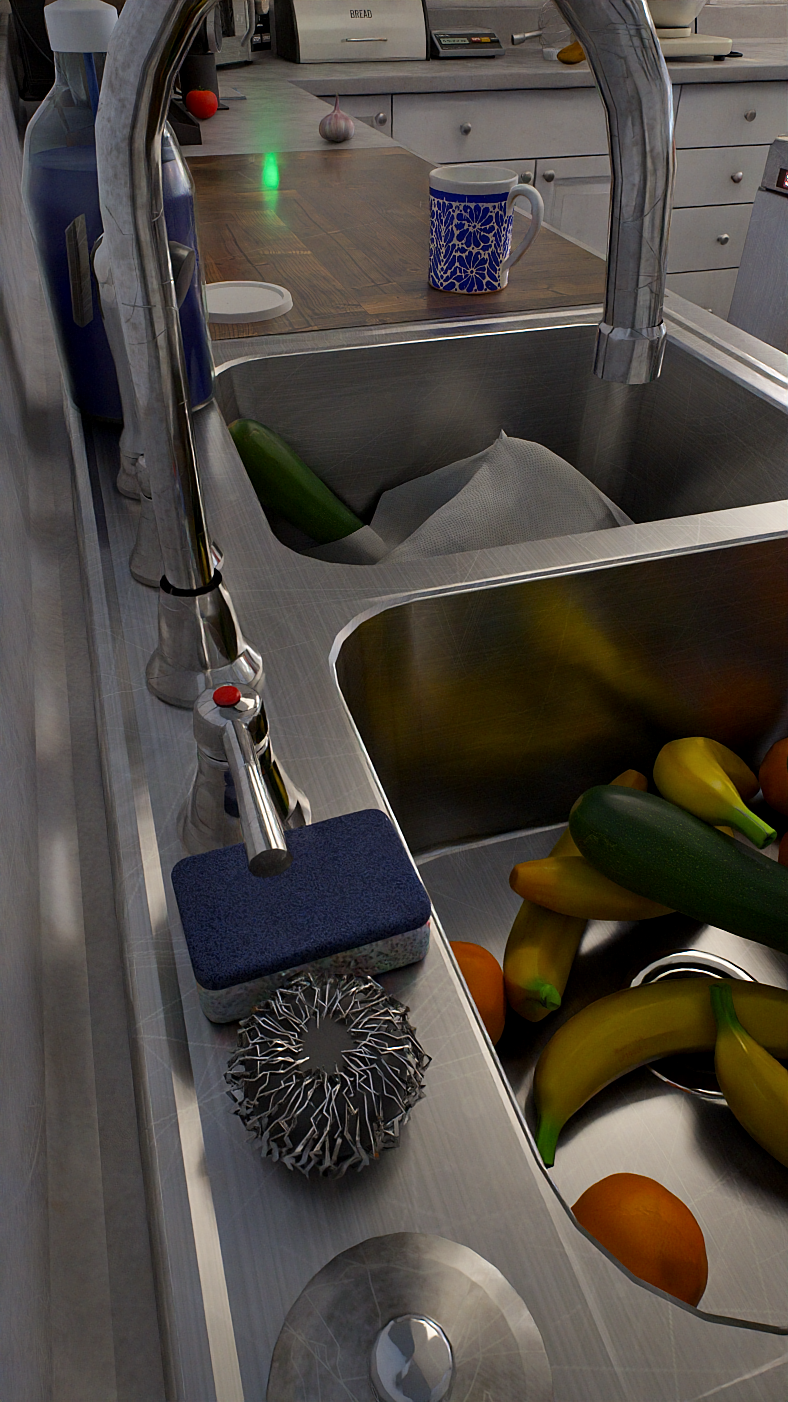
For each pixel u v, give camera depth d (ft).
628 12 0.876
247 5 7.701
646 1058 1.530
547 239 3.489
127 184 0.969
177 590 1.381
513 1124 0.886
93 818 1.199
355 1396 0.699
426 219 3.721
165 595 1.298
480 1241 0.807
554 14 9.401
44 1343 0.697
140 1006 0.975
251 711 1.039
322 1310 0.745
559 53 8.281
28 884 0.997
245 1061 0.894
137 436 1.802
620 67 0.903
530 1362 0.721
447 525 2.407
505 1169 0.854
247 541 1.732
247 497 1.867
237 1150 0.865
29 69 6.157
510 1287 0.765
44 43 6.094
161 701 1.370
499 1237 0.809
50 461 2.004
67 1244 0.793
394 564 1.673
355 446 2.737
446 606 1.626
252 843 0.888
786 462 2.266
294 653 1.464
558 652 1.768
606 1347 0.747
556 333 2.730
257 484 2.464
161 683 1.362
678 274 9.469
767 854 1.974
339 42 8.155
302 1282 0.781
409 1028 0.878
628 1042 1.517
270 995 0.957
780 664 1.982
